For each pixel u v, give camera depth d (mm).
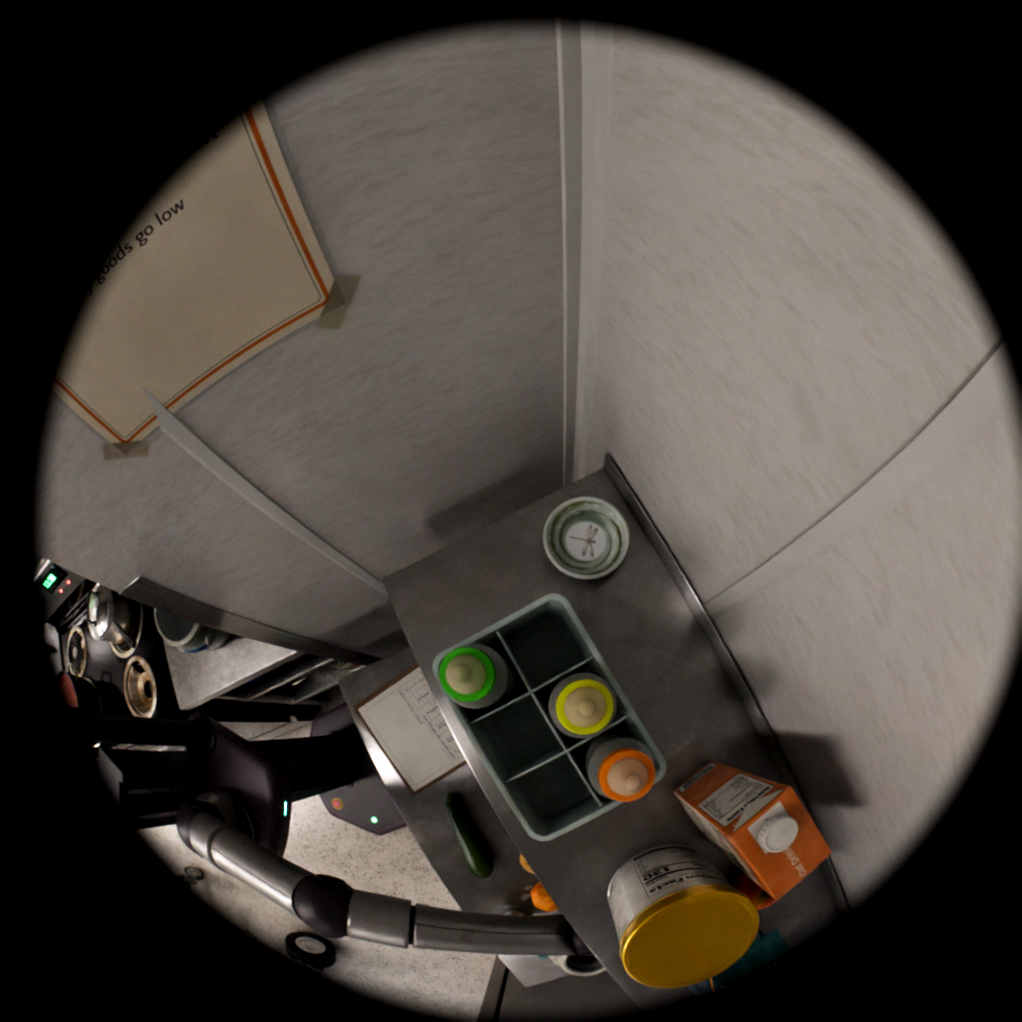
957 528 132
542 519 549
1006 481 96
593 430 552
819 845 228
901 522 169
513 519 551
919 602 169
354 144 169
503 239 287
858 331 147
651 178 209
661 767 380
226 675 890
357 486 466
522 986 661
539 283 344
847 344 158
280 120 129
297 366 294
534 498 723
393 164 194
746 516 317
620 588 515
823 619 266
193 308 197
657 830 412
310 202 189
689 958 231
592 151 232
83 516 245
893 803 214
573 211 284
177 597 430
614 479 550
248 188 155
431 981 1181
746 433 272
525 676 451
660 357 326
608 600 511
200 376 242
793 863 226
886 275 115
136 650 910
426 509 585
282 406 318
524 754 451
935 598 156
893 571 185
